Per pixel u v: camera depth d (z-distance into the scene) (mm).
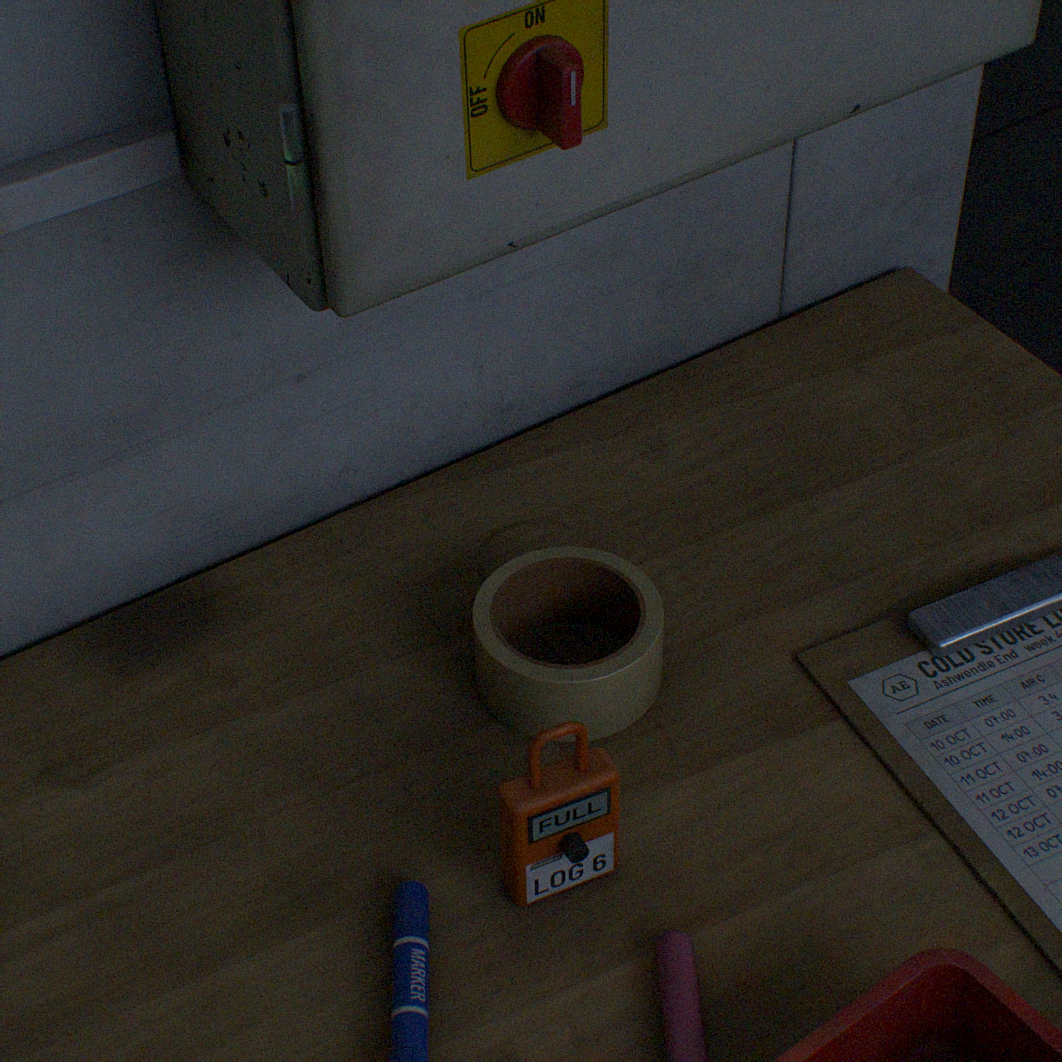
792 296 1308
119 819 1018
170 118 966
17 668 1095
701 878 983
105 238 986
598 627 1106
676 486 1188
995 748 1032
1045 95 3104
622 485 1190
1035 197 2910
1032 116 3063
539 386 1224
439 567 1144
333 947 959
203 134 934
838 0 946
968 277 2777
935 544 1147
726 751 1040
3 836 1013
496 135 878
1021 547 1144
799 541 1152
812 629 1101
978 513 1165
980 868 979
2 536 1061
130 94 946
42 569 1090
